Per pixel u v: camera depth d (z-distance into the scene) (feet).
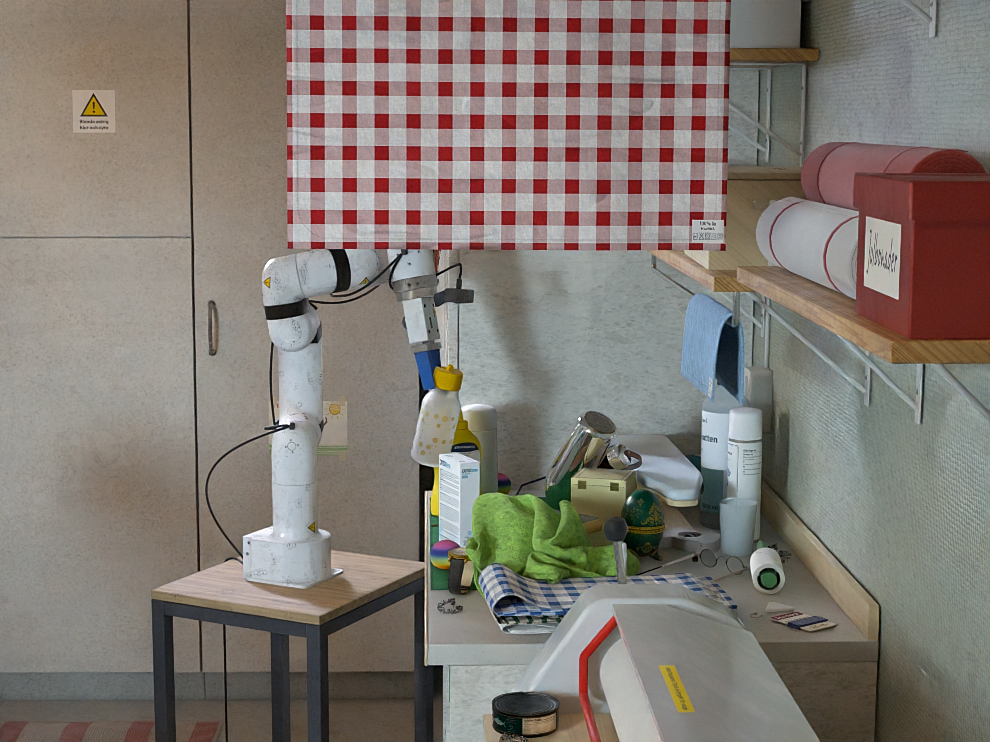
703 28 6.504
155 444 15.519
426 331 9.915
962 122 6.746
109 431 15.487
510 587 8.123
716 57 6.520
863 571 8.294
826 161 7.013
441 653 7.888
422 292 9.936
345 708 15.905
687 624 7.207
